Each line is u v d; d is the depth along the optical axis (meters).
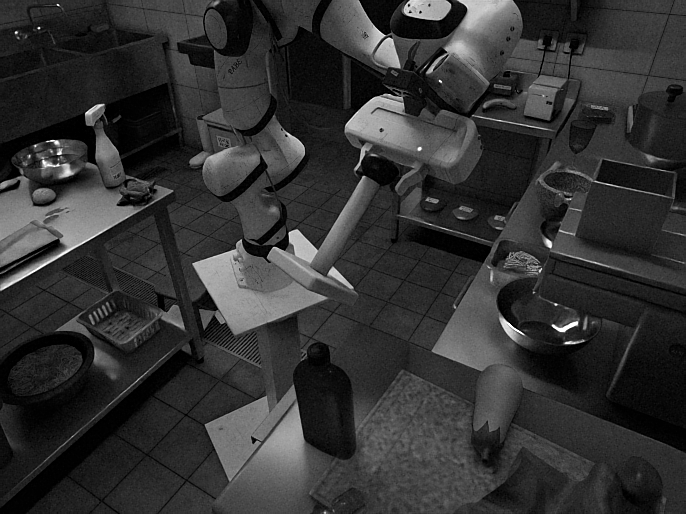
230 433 1.912
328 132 4.266
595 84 2.355
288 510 0.738
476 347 1.131
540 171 1.820
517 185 2.813
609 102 2.365
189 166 3.735
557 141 2.031
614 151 1.952
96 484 1.766
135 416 1.991
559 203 1.039
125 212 1.608
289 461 0.801
